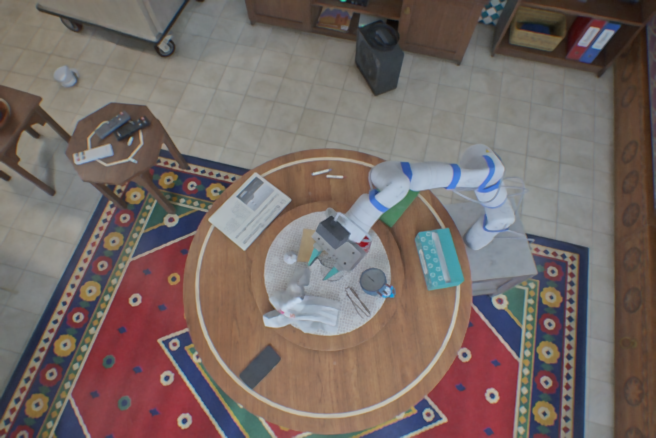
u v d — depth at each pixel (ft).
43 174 7.944
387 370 4.878
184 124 8.362
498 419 6.346
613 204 7.703
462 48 8.400
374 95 8.588
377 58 7.741
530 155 8.091
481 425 6.316
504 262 5.652
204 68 8.893
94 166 6.187
